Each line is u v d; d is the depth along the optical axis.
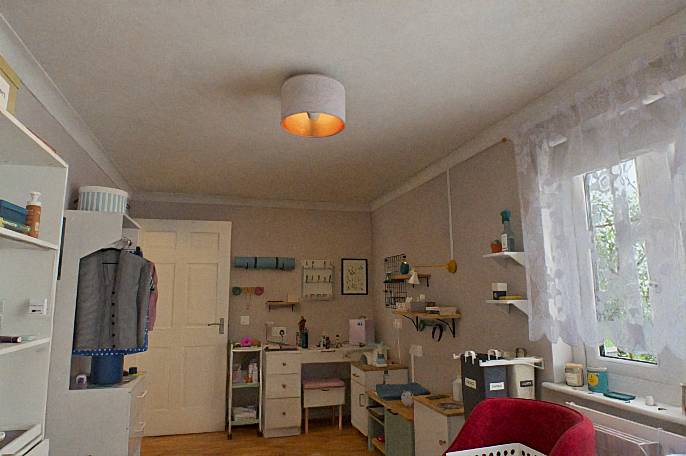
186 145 2.903
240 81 2.037
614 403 1.749
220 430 3.935
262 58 1.839
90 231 2.420
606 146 1.946
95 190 2.487
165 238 4.087
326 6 1.506
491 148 2.727
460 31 1.654
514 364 2.181
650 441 1.542
